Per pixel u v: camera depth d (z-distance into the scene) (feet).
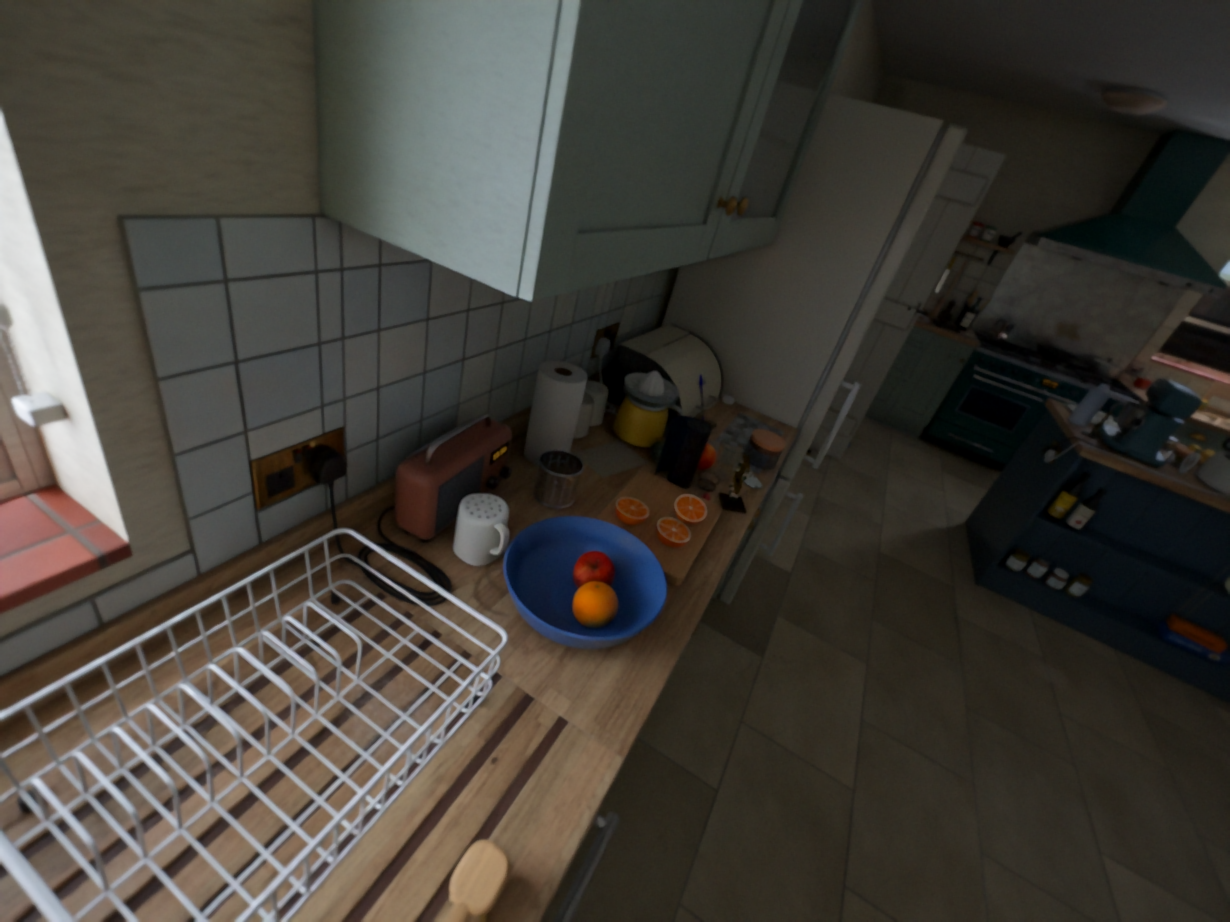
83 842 1.743
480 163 1.792
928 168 4.714
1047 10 7.445
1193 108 9.735
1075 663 8.420
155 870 1.673
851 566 9.151
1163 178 11.659
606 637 2.594
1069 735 7.129
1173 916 5.424
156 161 1.687
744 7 2.448
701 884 4.658
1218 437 11.976
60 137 1.483
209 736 2.083
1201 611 8.559
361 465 3.039
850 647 7.519
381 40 1.795
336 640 2.545
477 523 2.990
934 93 13.557
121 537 2.123
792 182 4.734
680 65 2.164
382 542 3.128
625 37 1.766
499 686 2.549
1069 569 9.205
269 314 2.190
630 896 4.461
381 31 1.782
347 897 1.786
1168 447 9.033
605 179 2.037
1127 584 8.891
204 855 1.730
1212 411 12.947
